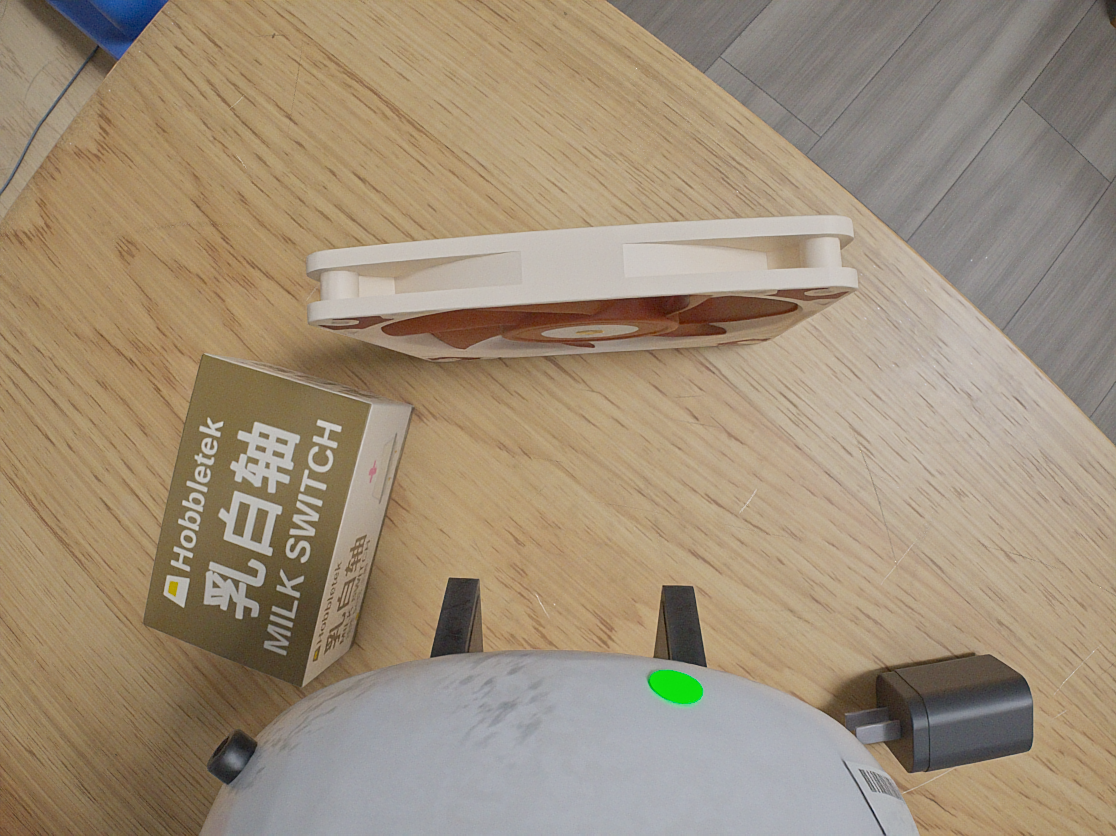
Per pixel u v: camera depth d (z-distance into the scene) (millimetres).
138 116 293
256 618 236
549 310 178
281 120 287
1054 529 261
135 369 291
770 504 270
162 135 291
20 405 296
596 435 276
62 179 295
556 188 278
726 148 273
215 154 289
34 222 296
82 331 293
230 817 60
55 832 294
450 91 281
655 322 200
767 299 217
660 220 274
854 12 1050
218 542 237
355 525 246
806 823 56
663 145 275
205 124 290
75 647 293
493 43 280
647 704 64
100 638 292
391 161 283
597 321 192
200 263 289
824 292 161
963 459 265
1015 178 1029
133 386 291
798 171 271
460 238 158
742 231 153
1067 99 1021
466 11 281
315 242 285
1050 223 1024
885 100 1046
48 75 362
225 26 290
